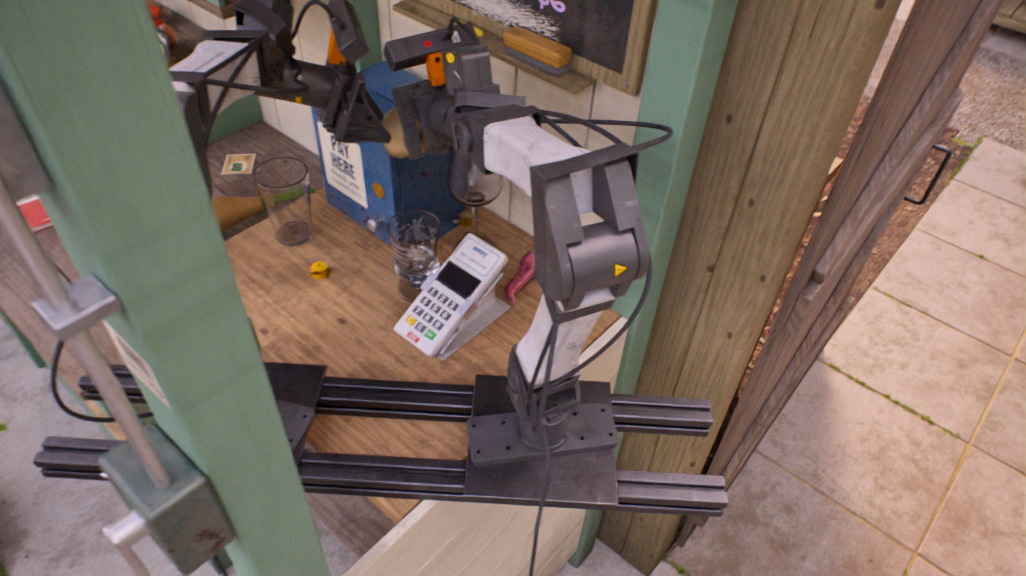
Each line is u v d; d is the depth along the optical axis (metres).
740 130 0.995
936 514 2.027
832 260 1.202
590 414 0.996
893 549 1.942
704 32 0.843
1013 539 1.977
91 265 0.417
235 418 0.544
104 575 1.806
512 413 0.992
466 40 0.953
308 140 1.735
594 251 0.655
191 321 0.464
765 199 1.027
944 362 2.420
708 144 1.042
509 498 0.913
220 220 1.444
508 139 0.754
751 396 1.420
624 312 1.203
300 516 0.686
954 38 1.223
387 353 1.130
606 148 0.663
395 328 1.142
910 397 2.309
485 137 0.795
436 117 0.951
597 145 1.122
